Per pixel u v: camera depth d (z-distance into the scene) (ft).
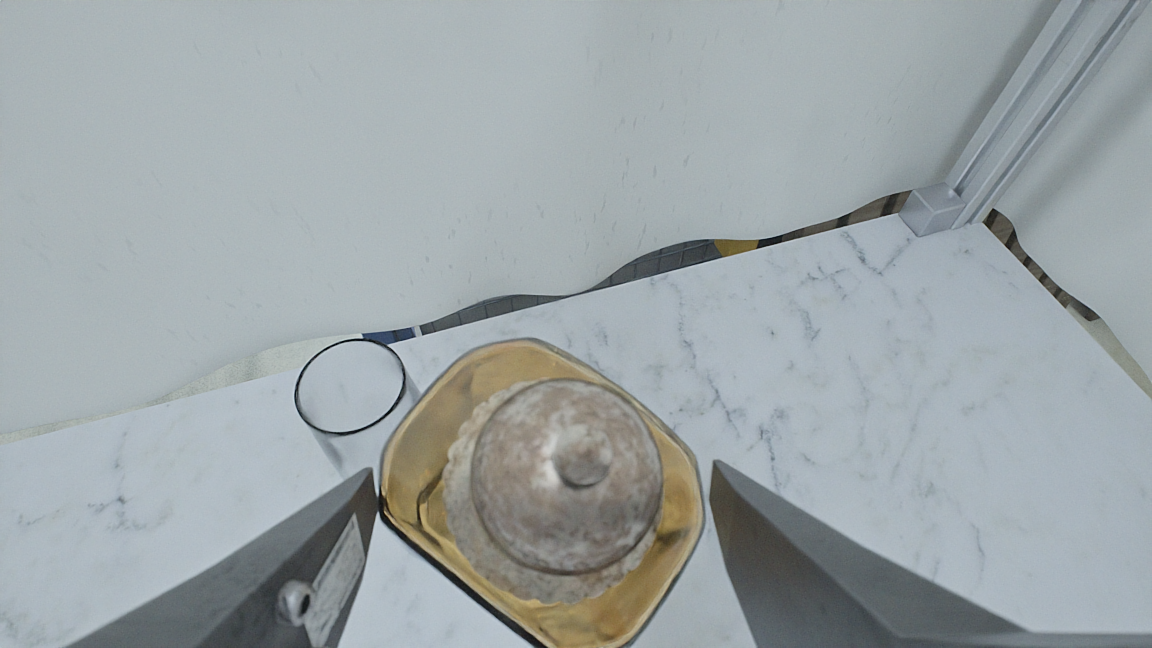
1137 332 1.734
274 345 1.805
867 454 1.602
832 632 0.268
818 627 0.279
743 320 1.849
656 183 1.745
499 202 1.588
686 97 1.534
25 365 1.466
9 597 1.420
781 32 1.438
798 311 1.866
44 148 1.131
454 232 1.624
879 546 1.469
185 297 1.533
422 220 1.536
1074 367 1.744
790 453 1.607
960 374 1.735
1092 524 1.491
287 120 1.216
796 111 1.620
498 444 0.309
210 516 1.527
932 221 1.970
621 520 0.297
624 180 1.646
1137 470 1.567
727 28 1.412
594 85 1.332
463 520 0.359
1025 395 1.695
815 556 0.283
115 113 1.135
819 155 1.782
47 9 0.972
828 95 1.596
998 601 1.395
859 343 1.798
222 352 1.734
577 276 1.848
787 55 1.486
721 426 1.653
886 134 1.818
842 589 0.258
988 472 1.570
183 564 1.461
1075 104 1.752
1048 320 1.837
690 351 1.789
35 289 1.313
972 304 1.874
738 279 1.938
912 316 1.851
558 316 1.864
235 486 1.571
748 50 1.473
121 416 1.687
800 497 1.540
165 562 1.464
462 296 1.840
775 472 1.578
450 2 1.148
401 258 1.605
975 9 1.560
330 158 1.306
